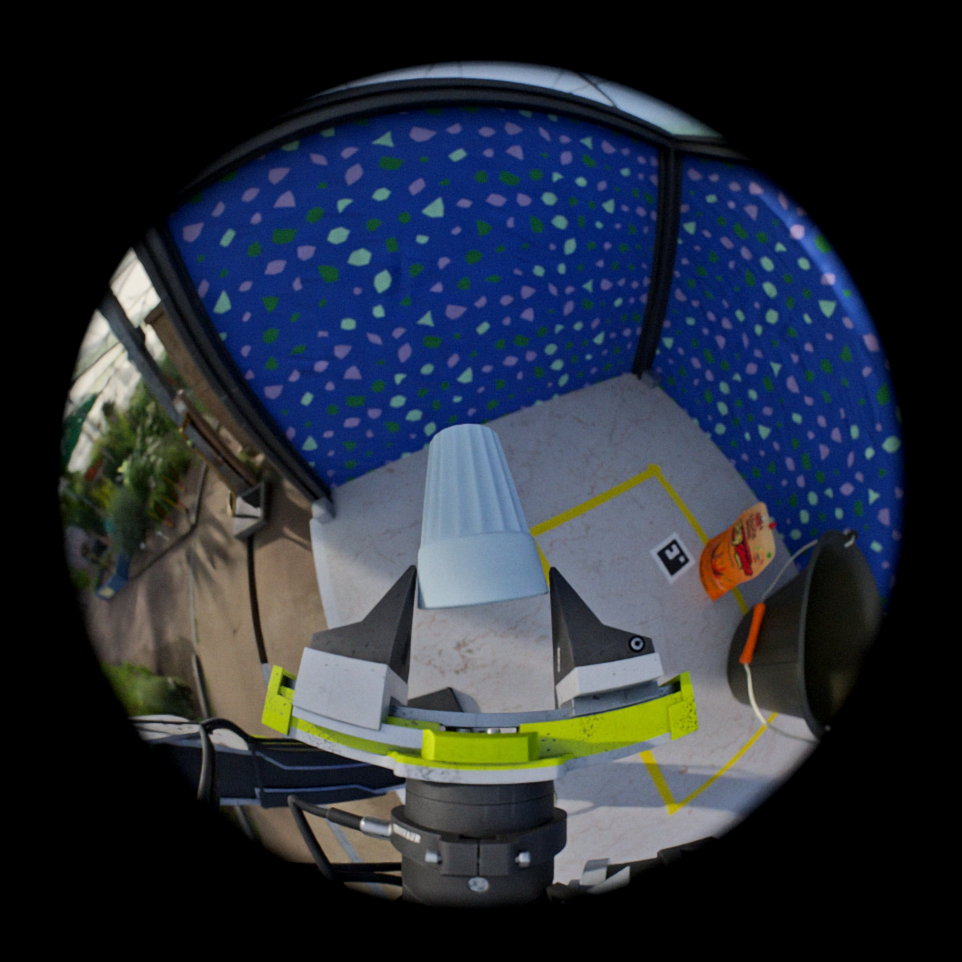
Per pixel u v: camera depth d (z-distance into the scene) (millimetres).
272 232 195
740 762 181
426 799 51
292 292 286
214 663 997
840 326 127
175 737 51
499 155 214
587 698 90
